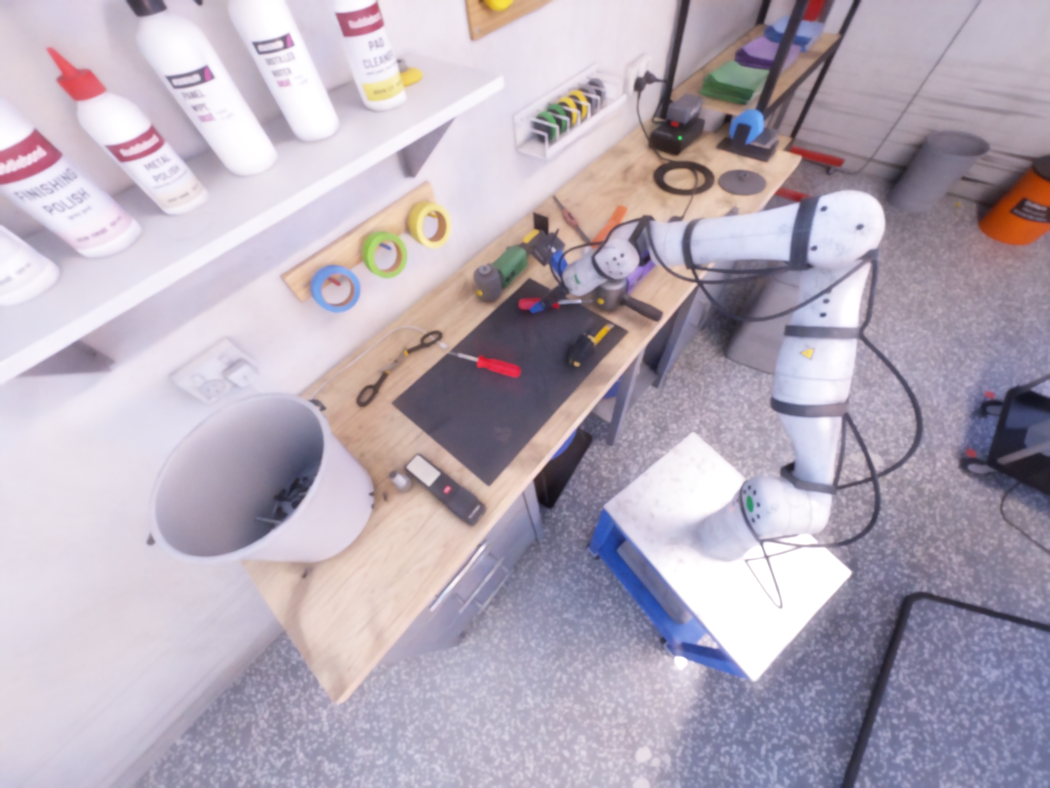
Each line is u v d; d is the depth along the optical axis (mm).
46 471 663
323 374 1005
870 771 1154
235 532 684
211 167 573
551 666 1355
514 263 1058
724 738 1219
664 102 1555
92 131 421
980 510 1502
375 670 1392
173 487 608
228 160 527
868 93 2414
